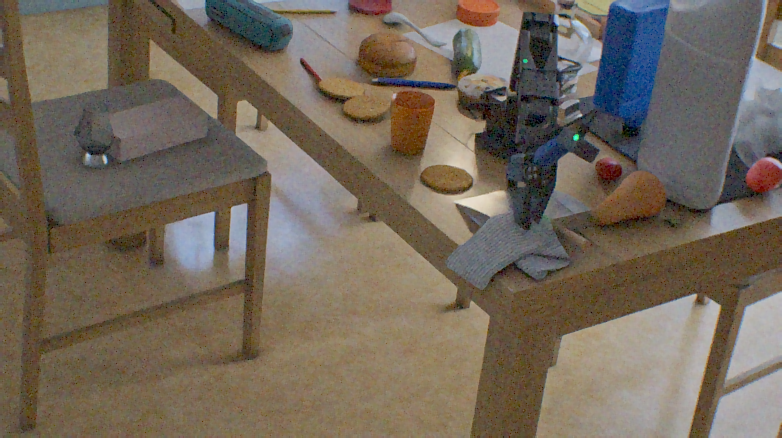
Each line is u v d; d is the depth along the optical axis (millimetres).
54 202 2510
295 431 2748
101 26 4344
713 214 2097
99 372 2849
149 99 2895
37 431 2673
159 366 2885
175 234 3335
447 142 2217
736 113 2020
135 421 2727
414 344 3041
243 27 2467
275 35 2428
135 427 2711
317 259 3300
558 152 1918
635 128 2277
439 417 2830
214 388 2840
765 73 2585
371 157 2148
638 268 1982
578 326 2044
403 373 2947
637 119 2267
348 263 3299
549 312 1925
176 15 2598
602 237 2006
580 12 2693
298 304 3130
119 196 2555
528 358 1990
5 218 2591
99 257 3217
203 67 3167
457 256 1924
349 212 3505
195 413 2766
